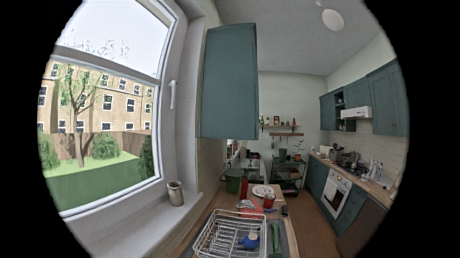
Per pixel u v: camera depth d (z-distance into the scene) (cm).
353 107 88.6
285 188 196.7
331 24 35.6
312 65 163.2
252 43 53.3
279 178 188.9
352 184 58.3
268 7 68.6
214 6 70.2
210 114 59.7
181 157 60.7
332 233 50.9
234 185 86.1
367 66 50.4
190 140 59.0
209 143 76.0
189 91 59.1
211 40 59.7
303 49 126.1
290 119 217.4
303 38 101.8
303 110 208.7
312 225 87.6
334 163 115.4
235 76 56.0
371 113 50.8
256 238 32.6
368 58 41.5
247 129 54.7
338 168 97.7
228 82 57.0
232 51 56.3
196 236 39.5
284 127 221.1
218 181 97.3
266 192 84.4
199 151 61.7
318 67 162.4
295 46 125.4
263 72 231.1
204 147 68.2
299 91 210.1
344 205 59.4
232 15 88.6
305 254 43.1
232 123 56.6
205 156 69.7
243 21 97.3
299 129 211.7
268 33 112.5
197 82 58.7
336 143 146.3
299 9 56.9
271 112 228.5
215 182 89.0
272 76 226.0
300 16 66.3
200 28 58.1
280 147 223.3
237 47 55.5
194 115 58.2
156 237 22.3
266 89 230.4
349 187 61.4
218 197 80.8
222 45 57.8
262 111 233.6
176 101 61.4
